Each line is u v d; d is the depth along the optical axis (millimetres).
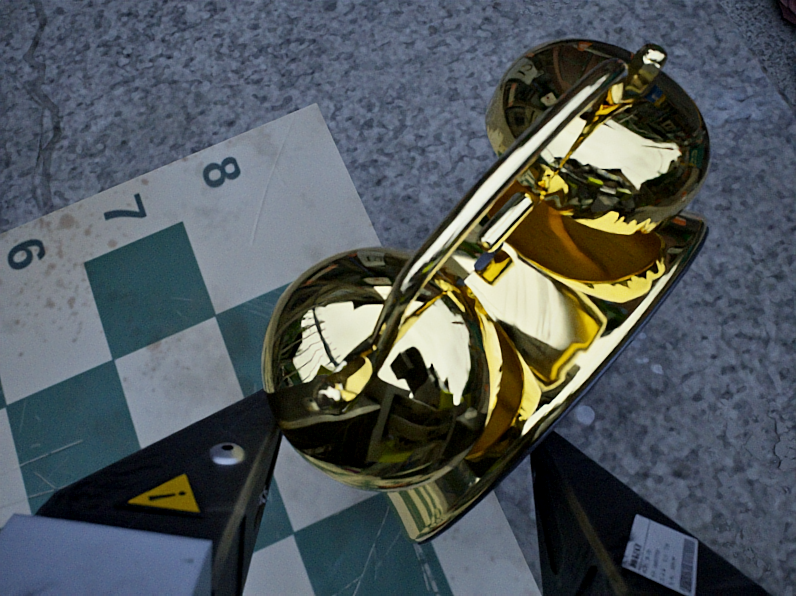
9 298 251
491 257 128
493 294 119
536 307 116
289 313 104
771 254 238
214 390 236
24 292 251
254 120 267
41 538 62
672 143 104
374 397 97
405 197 253
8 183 266
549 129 77
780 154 249
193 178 261
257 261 249
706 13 269
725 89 258
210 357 239
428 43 273
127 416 235
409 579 213
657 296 113
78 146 269
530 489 220
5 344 246
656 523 100
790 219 241
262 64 275
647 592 82
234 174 260
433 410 95
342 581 215
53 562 60
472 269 121
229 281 247
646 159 102
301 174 258
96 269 252
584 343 110
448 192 253
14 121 274
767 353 228
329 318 99
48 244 256
